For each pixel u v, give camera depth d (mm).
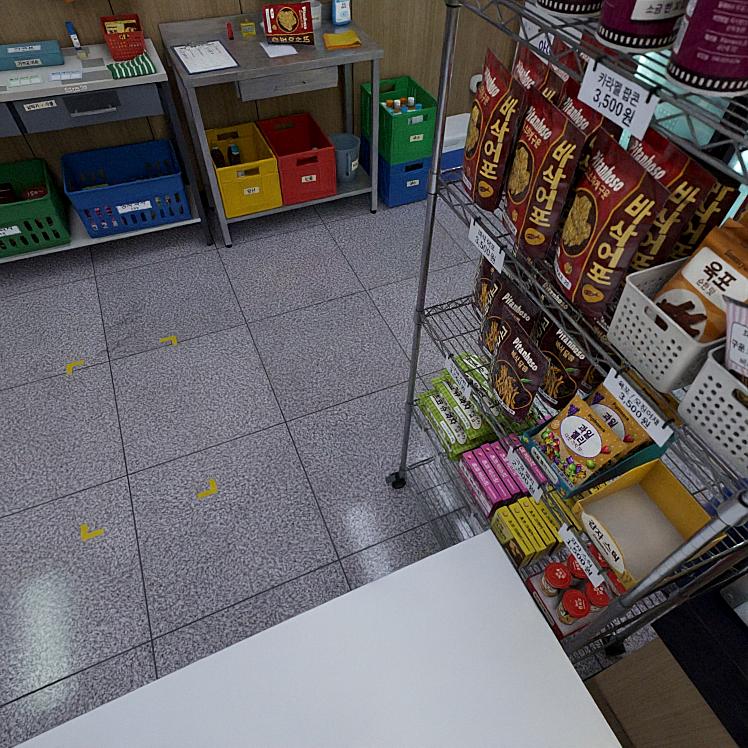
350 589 1749
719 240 652
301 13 2351
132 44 2248
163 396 2239
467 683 887
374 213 3100
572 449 993
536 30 2935
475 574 999
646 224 658
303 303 2612
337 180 2985
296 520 1897
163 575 1772
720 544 1465
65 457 2050
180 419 2166
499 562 1014
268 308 2586
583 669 1615
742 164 493
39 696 1559
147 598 1727
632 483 999
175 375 2312
